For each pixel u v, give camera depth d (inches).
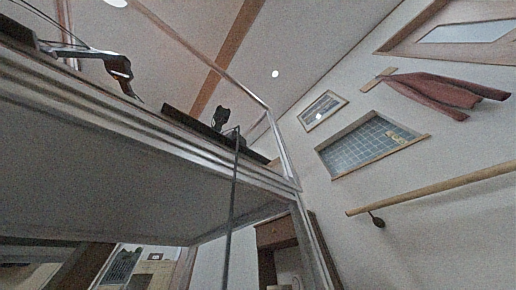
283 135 71.21
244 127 88.82
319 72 66.40
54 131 9.92
